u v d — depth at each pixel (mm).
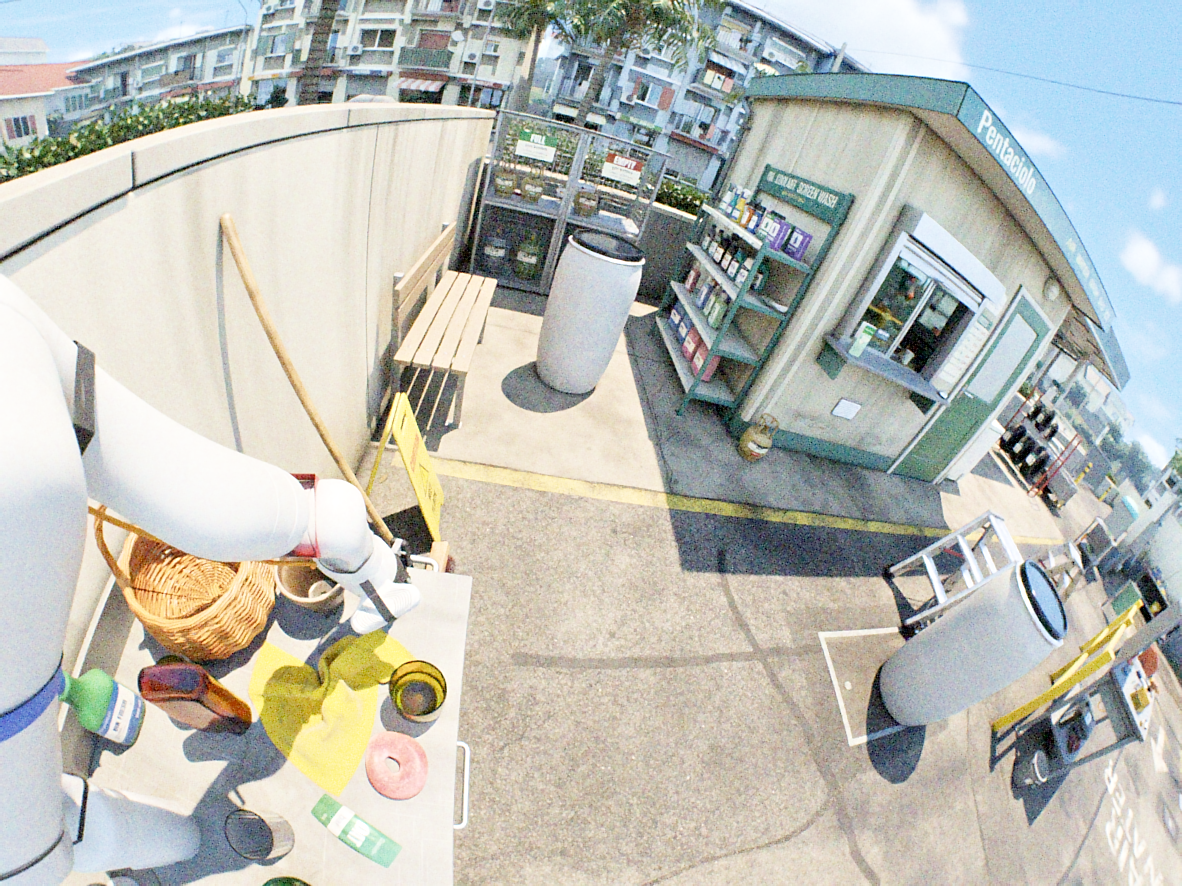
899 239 1817
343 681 477
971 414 2860
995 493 4042
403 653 561
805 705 1529
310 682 474
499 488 1993
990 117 971
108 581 356
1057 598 1061
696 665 1582
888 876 879
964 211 1704
